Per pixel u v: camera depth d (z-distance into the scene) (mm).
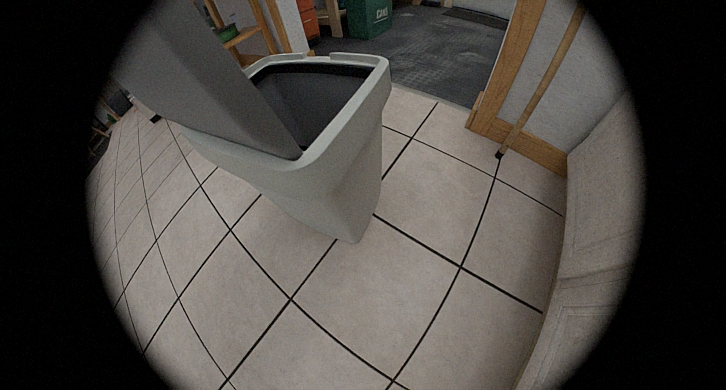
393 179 573
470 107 720
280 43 892
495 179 538
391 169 593
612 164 229
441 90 794
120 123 1458
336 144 170
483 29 1311
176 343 340
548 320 230
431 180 559
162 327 361
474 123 616
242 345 357
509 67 402
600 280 177
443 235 471
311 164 152
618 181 203
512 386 250
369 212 466
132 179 757
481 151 598
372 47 1117
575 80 307
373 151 324
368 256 464
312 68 293
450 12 1622
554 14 241
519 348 297
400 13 1630
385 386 302
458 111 711
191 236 530
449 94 775
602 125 277
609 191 222
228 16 904
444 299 391
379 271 442
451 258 438
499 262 414
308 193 177
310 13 1030
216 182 643
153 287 431
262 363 335
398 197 541
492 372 283
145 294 415
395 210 521
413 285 417
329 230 405
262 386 303
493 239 447
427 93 786
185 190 644
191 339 353
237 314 400
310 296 422
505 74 424
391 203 533
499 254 424
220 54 62
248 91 84
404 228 492
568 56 283
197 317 390
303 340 367
